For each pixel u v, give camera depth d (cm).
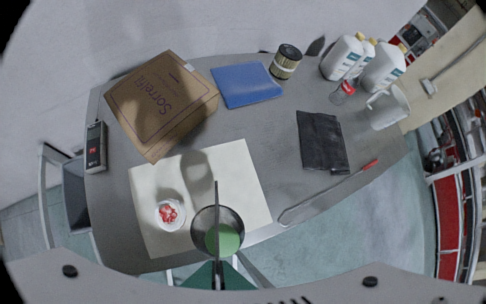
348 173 48.4
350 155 51.0
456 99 81.1
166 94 32.9
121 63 38.6
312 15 45.5
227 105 43.6
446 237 156.4
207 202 36.3
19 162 27.6
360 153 52.8
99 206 28.4
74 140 54.7
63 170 47.1
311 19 47.5
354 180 48.6
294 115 49.3
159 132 30.3
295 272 114.6
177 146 38.2
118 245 27.4
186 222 33.8
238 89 45.8
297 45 61.1
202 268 9.1
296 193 42.3
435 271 167.5
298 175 43.9
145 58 42.5
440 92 100.5
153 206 32.8
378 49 50.7
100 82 39.6
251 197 39.2
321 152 47.5
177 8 31.1
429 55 95.7
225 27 44.0
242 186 39.4
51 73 20.6
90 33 22.0
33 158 37.6
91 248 77.3
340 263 125.4
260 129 45.0
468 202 119.8
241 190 39.1
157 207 29.2
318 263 121.1
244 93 45.2
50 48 14.2
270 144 44.4
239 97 44.4
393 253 144.5
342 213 140.4
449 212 158.9
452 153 250.7
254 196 39.4
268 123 46.1
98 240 25.8
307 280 114.3
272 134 45.4
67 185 48.4
